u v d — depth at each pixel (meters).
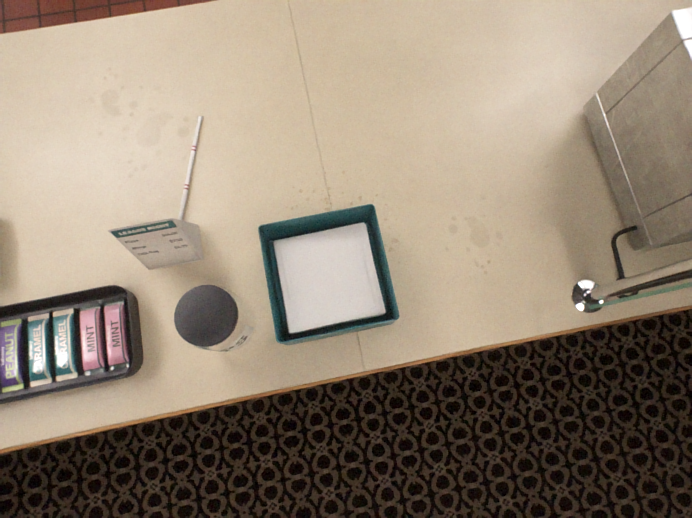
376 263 0.814
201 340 0.648
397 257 0.819
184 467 1.586
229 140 0.873
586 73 0.903
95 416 0.759
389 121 0.881
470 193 0.847
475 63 0.909
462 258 0.818
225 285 0.808
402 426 1.614
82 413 0.760
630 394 1.638
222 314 0.657
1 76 0.904
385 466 1.585
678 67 0.646
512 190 0.848
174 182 0.853
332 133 0.876
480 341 0.785
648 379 1.650
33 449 1.602
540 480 1.574
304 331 0.768
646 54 0.697
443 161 0.862
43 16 2.005
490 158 0.863
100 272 0.814
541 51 0.915
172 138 0.874
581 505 1.556
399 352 0.781
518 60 0.910
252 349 0.783
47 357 0.764
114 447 1.602
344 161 0.862
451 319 0.793
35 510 1.559
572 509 1.554
